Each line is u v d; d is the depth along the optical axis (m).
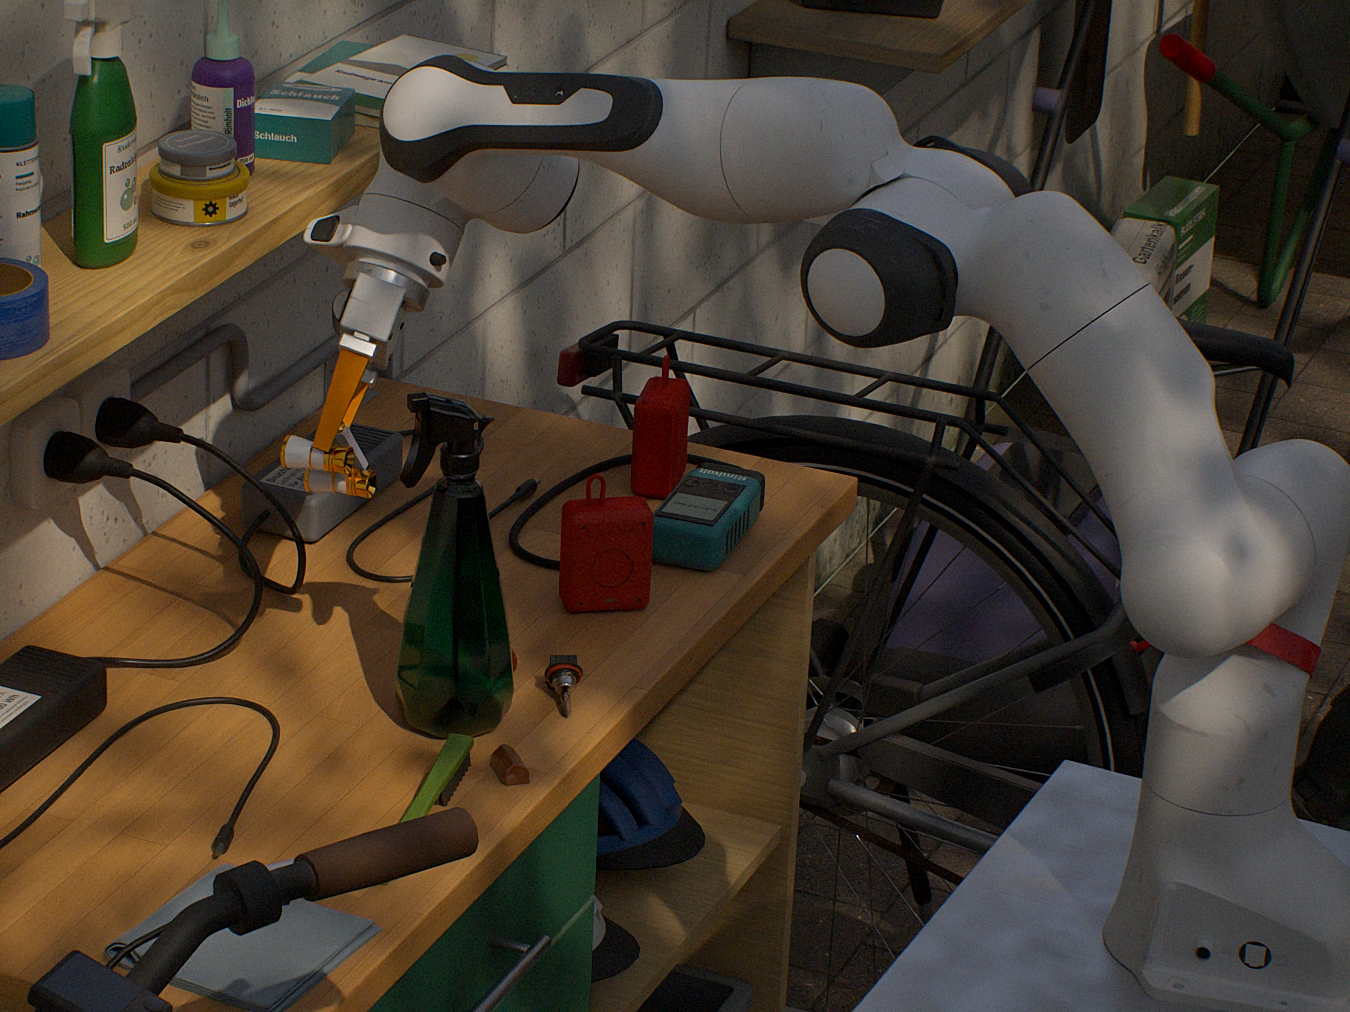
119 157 3.113
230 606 3.384
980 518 4.026
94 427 3.349
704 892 3.695
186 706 3.209
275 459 3.673
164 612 3.370
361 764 3.129
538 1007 3.217
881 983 2.872
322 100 3.415
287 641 3.325
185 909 2.379
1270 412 6.026
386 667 3.286
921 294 2.786
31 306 2.961
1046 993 2.865
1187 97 6.392
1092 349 2.755
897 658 4.842
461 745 3.095
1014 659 4.122
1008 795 4.050
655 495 3.609
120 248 3.147
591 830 3.245
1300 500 2.767
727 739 3.807
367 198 3.139
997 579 4.825
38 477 3.277
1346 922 2.843
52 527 3.363
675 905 3.671
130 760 3.124
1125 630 4.000
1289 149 6.239
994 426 4.100
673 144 2.913
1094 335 2.754
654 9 4.387
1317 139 7.231
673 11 4.442
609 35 4.282
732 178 2.894
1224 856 2.838
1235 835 2.834
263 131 3.385
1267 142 7.204
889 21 4.608
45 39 3.181
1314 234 5.216
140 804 3.058
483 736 3.178
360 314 3.084
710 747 3.820
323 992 2.812
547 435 3.744
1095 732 4.045
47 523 3.353
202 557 3.473
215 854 2.976
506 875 3.087
